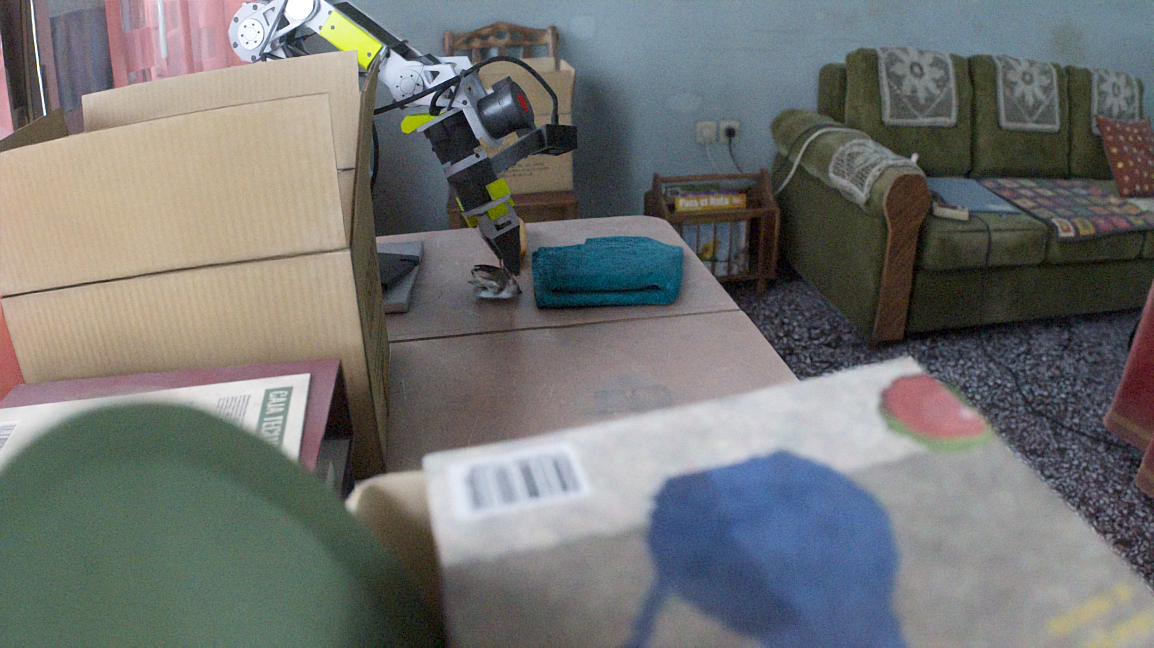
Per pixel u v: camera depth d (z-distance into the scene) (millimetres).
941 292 2423
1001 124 2719
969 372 2387
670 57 2807
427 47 2642
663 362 923
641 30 2744
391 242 1291
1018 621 210
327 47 2572
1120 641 193
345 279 642
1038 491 259
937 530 250
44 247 565
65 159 530
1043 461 1949
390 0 2541
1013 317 2528
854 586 234
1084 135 2807
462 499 286
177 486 178
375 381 736
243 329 642
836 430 305
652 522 269
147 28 1186
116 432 152
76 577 128
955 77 2643
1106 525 1690
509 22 2653
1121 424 1919
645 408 836
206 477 192
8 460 107
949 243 2308
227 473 202
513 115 963
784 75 2905
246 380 595
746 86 2903
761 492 278
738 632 223
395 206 2882
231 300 629
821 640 217
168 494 173
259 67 794
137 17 1566
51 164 529
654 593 240
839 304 2570
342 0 975
